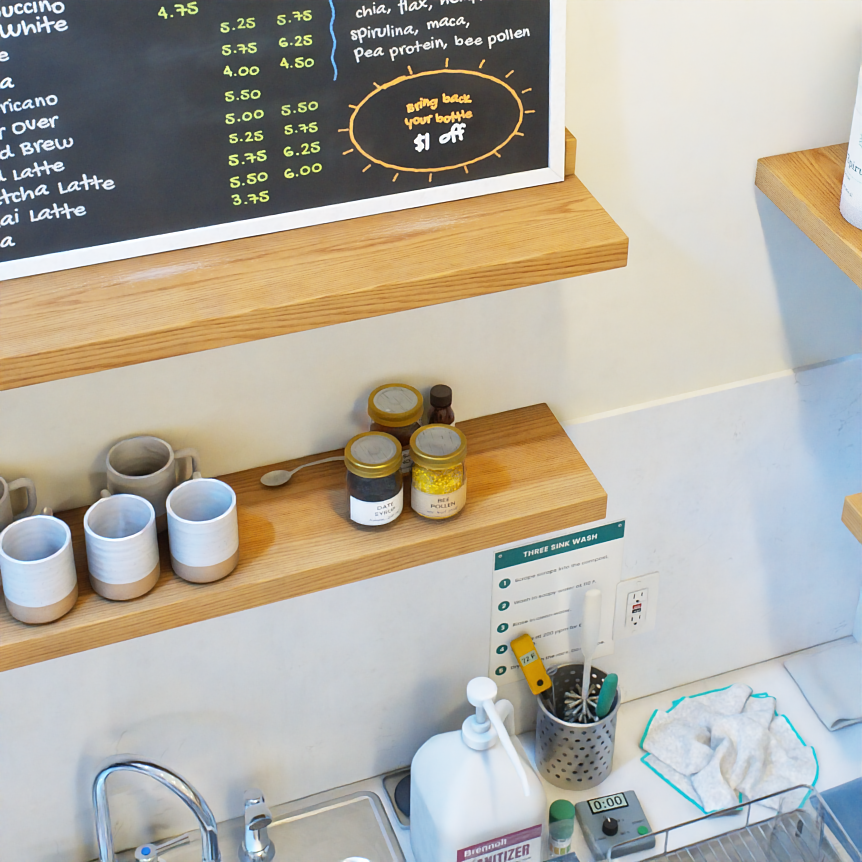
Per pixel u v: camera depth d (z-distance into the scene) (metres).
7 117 1.763
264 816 2.312
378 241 1.925
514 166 2.024
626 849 2.403
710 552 2.562
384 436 2.066
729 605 2.639
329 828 2.430
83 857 2.363
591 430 2.344
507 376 2.254
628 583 2.517
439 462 2.034
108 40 1.773
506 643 2.482
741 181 2.247
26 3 1.725
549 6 1.957
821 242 2.113
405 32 1.900
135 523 1.982
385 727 2.472
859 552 2.700
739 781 2.513
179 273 1.855
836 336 2.459
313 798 2.476
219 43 1.821
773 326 2.400
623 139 2.138
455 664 2.465
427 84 1.936
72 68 1.770
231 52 1.830
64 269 1.853
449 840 2.232
